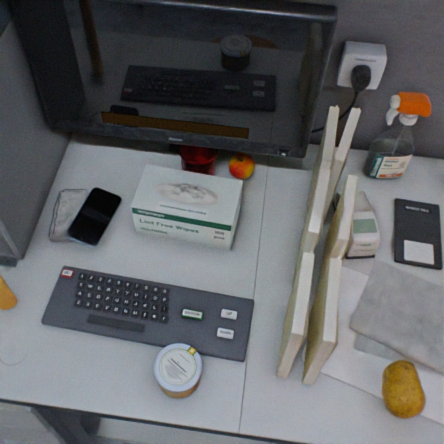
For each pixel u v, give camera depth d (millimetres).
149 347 1035
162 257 1148
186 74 983
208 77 981
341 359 1027
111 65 989
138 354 1027
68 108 1097
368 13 1042
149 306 1066
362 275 1130
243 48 919
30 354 1023
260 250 1162
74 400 976
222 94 1010
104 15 903
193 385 934
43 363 1014
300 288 879
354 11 1042
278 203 1234
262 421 962
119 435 1627
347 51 1076
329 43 890
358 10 1040
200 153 1287
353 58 1077
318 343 871
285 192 1252
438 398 989
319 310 935
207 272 1130
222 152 1317
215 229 1102
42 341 1038
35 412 1202
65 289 1085
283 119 1041
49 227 1185
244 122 1062
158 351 1031
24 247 1135
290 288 1112
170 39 924
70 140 1329
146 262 1140
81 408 969
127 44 945
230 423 959
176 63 965
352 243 1109
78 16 912
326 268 1017
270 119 1046
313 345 931
